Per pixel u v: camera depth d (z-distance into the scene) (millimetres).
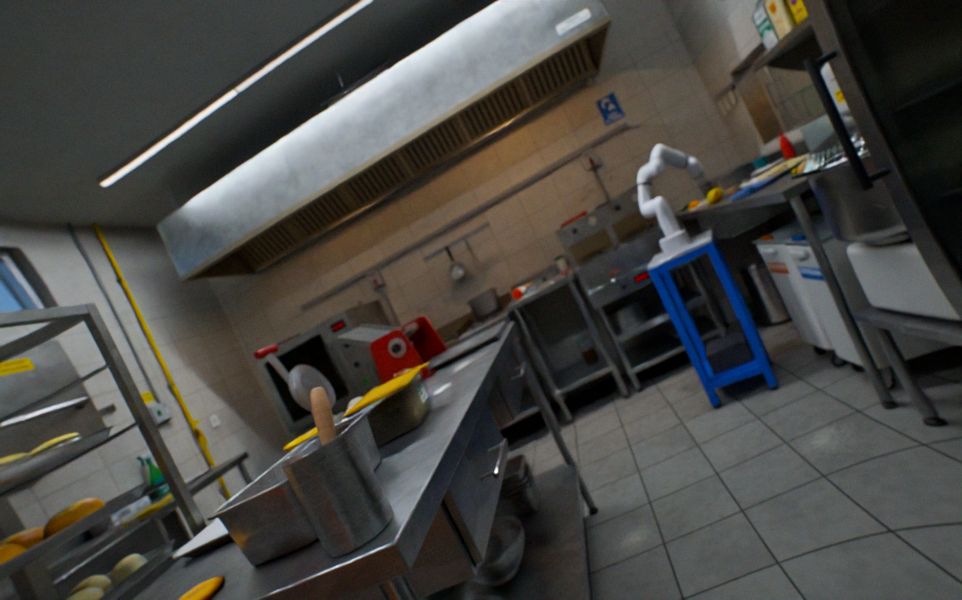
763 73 3566
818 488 1651
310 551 693
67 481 2660
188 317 3959
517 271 3977
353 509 618
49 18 1985
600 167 3804
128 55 2230
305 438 1432
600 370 3379
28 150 2553
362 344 1958
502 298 3983
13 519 1240
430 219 4039
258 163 3198
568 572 1509
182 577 903
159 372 3461
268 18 2442
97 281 3309
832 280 1842
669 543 1785
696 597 1484
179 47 2319
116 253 3552
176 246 3347
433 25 3310
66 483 2653
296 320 4302
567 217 3877
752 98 3132
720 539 1667
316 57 2981
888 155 1163
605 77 3733
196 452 3457
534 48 2878
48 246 3130
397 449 1020
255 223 3243
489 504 954
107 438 1143
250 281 4329
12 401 1982
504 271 3993
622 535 1975
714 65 3321
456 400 1189
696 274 3227
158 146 2910
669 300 2553
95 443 1111
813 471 1741
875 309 1678
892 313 1593
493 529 1806
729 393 2672
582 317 3939
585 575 1476
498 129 3786
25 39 2039
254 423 4135
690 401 2828
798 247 2074
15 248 3005
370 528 623
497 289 4016
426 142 3753
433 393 1455
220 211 3272
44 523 2536
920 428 1709
